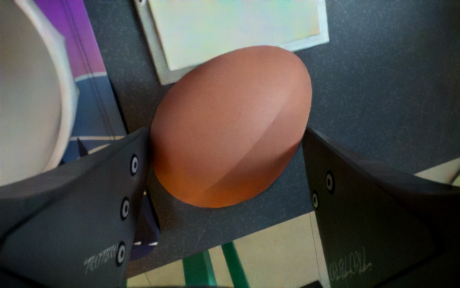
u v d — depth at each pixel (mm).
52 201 69
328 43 240
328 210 119
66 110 133
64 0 184
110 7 193
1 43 173
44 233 67
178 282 1364
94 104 205
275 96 120
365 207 88
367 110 267
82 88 200
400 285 75
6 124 183
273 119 120
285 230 1441
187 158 119
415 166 301
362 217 90
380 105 269
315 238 1504
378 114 271
